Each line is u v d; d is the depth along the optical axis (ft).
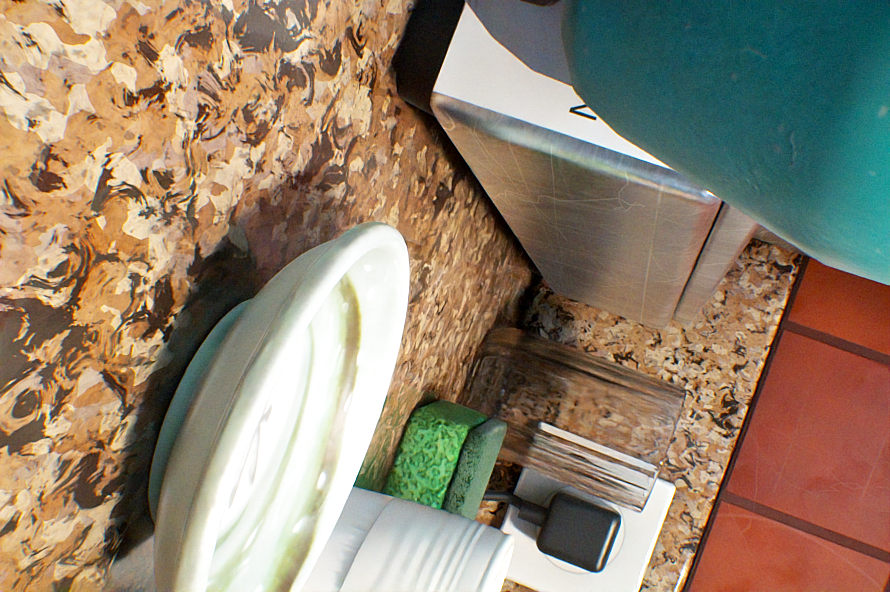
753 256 2.173
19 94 0.458
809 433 2.174
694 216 0.873
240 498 0.808
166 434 0.694
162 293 0.635
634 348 2.191
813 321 2.191
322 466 0.895
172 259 0.632
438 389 1.627
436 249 1.283
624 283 1.530
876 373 2.166
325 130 0.796
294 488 0.880
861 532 2.145
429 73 0.892
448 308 1.480
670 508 2.155
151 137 0.560
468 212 1.383
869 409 2.162
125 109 0.527
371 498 0.987
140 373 0.645
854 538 2.146
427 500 1.467
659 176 0.820
